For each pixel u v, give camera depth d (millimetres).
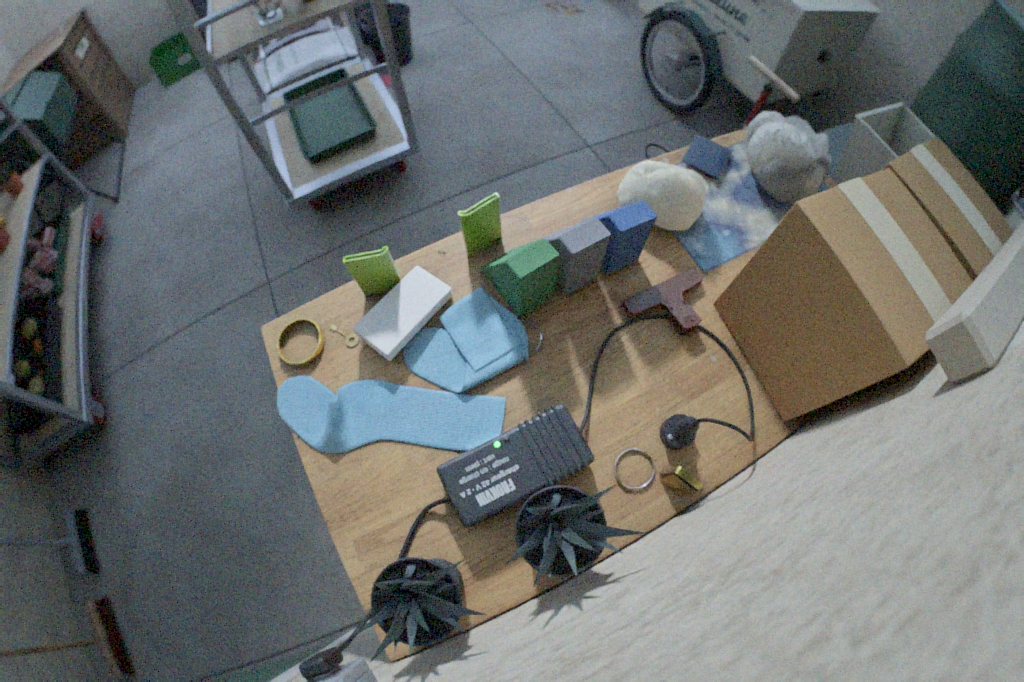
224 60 961
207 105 2074
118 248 1709
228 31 1012
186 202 1794
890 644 96
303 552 1274
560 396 568
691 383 575
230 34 1002
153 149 1961
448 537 504
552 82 2053
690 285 611
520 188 1785
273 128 1677
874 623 112
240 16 1046
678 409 562
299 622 1190
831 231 382
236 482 1346
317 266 1649
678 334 600
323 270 1642
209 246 1694
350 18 1620
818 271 404
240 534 1283
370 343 559
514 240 652
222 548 1261
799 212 396
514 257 513
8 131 1007
